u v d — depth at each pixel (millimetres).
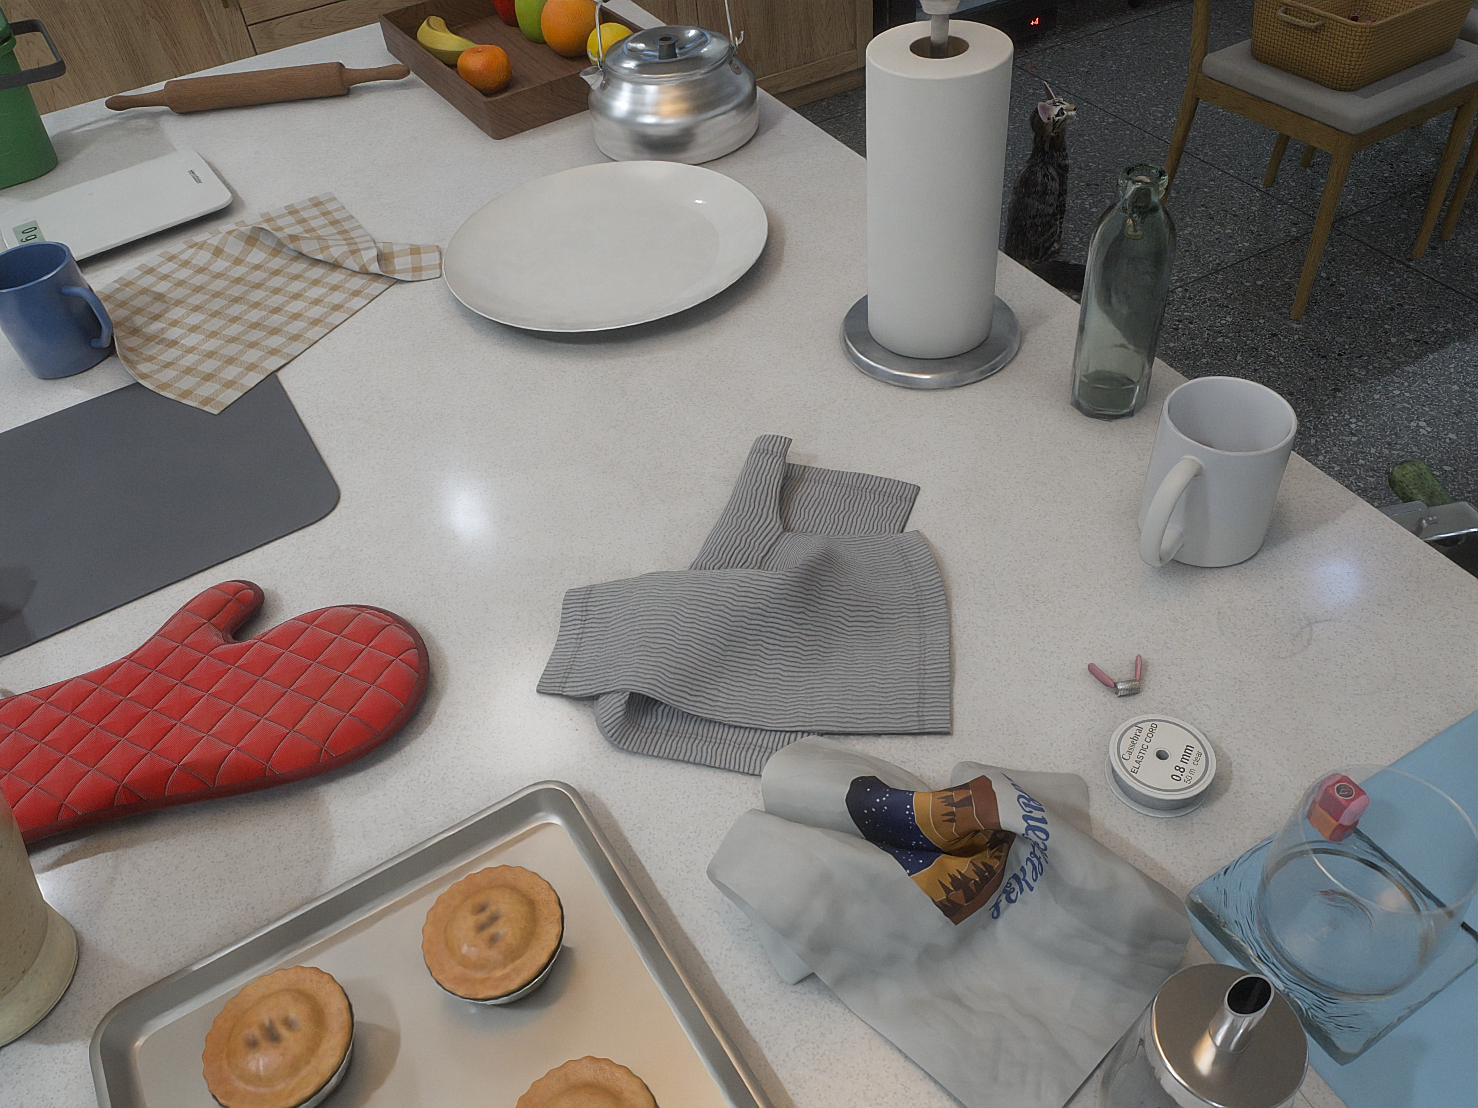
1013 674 704
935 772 659
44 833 660
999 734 674
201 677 720
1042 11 3491
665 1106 540
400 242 1145
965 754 666
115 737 692
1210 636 711
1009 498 813
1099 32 3578
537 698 722
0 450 952
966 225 835
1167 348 2413
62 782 671
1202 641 709
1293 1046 442
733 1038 561
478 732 707
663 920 608
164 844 668
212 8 2488
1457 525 1518
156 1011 587
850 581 743
